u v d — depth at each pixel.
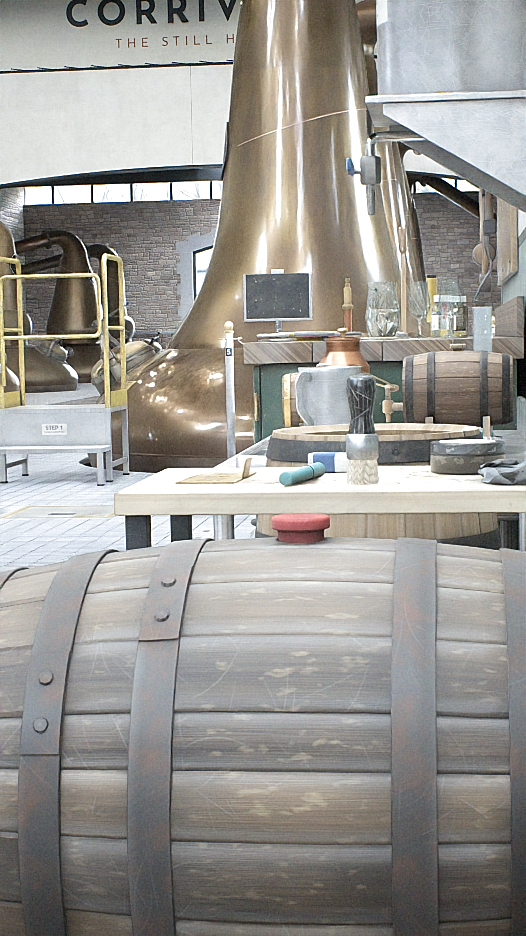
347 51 11.540
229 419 9.962
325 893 1.208
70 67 30.642
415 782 1.201
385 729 1.215
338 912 1.212
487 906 1.207
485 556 1.359
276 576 1.316
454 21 2.745
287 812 1.206
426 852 1.198
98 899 1.241
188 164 30.451
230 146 11.735
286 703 1.228
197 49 30.358
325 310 11.167
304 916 1.215
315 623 1.268
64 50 30.651
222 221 11.757
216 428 10.581
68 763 1.244
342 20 11.535
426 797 1.199
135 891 1.230
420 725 1.213
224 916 1.224
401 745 1.208
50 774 1.243
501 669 1.236
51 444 10.173
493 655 1.244
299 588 1.300
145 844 1.222
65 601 1.328
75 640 1.295
